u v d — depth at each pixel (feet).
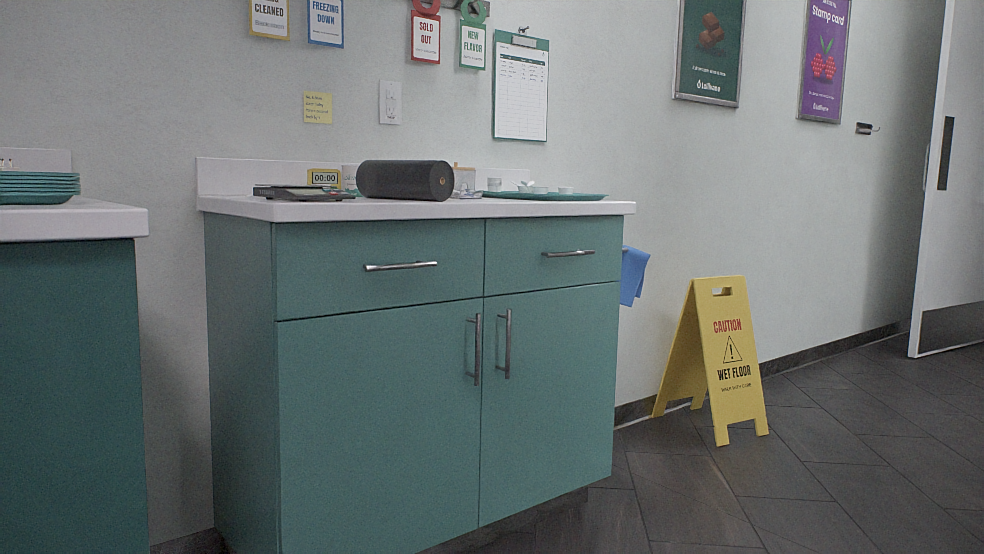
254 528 4.712
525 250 5.438
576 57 7.477
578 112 7.600
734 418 8.359
